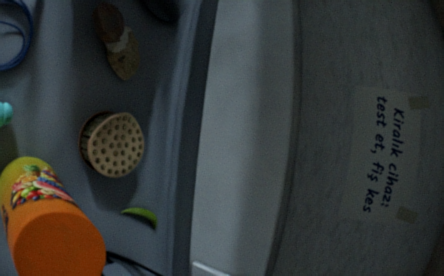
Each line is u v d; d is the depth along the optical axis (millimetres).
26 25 106
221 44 233
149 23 252
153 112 288
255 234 198
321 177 227
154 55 273
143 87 265
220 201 222
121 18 173
